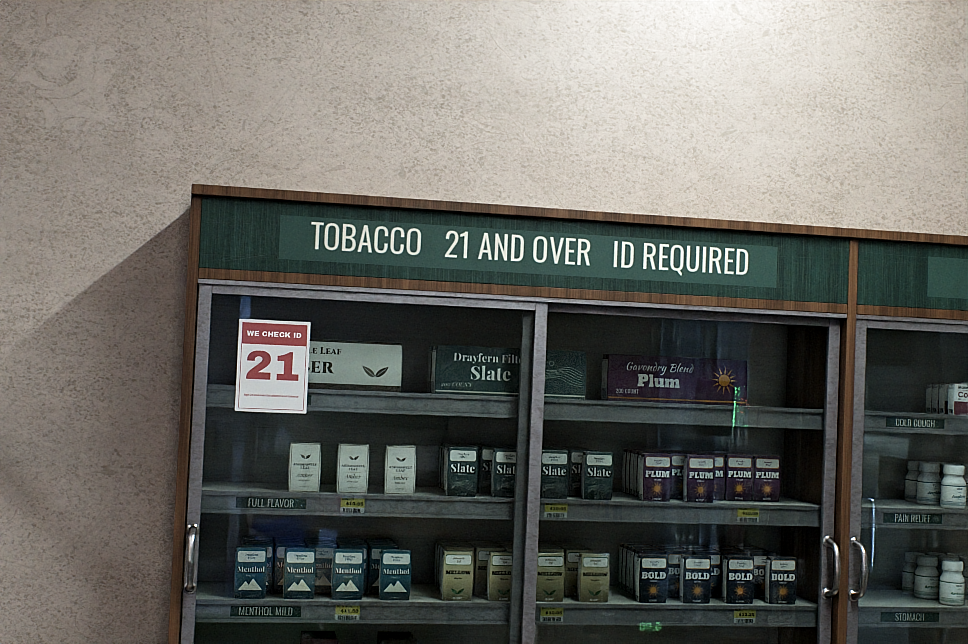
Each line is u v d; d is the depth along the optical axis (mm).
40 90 2453
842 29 2759
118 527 2452
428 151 2586
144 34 2491
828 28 2753
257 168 2522
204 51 2511
